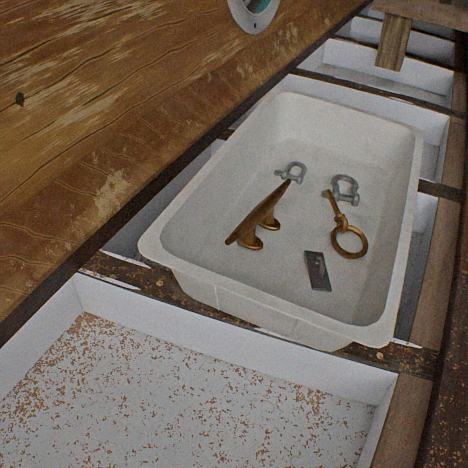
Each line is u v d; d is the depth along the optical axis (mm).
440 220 617
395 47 1013
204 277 395
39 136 401
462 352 417
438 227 604
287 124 726
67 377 476
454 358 411
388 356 437
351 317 470
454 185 692
